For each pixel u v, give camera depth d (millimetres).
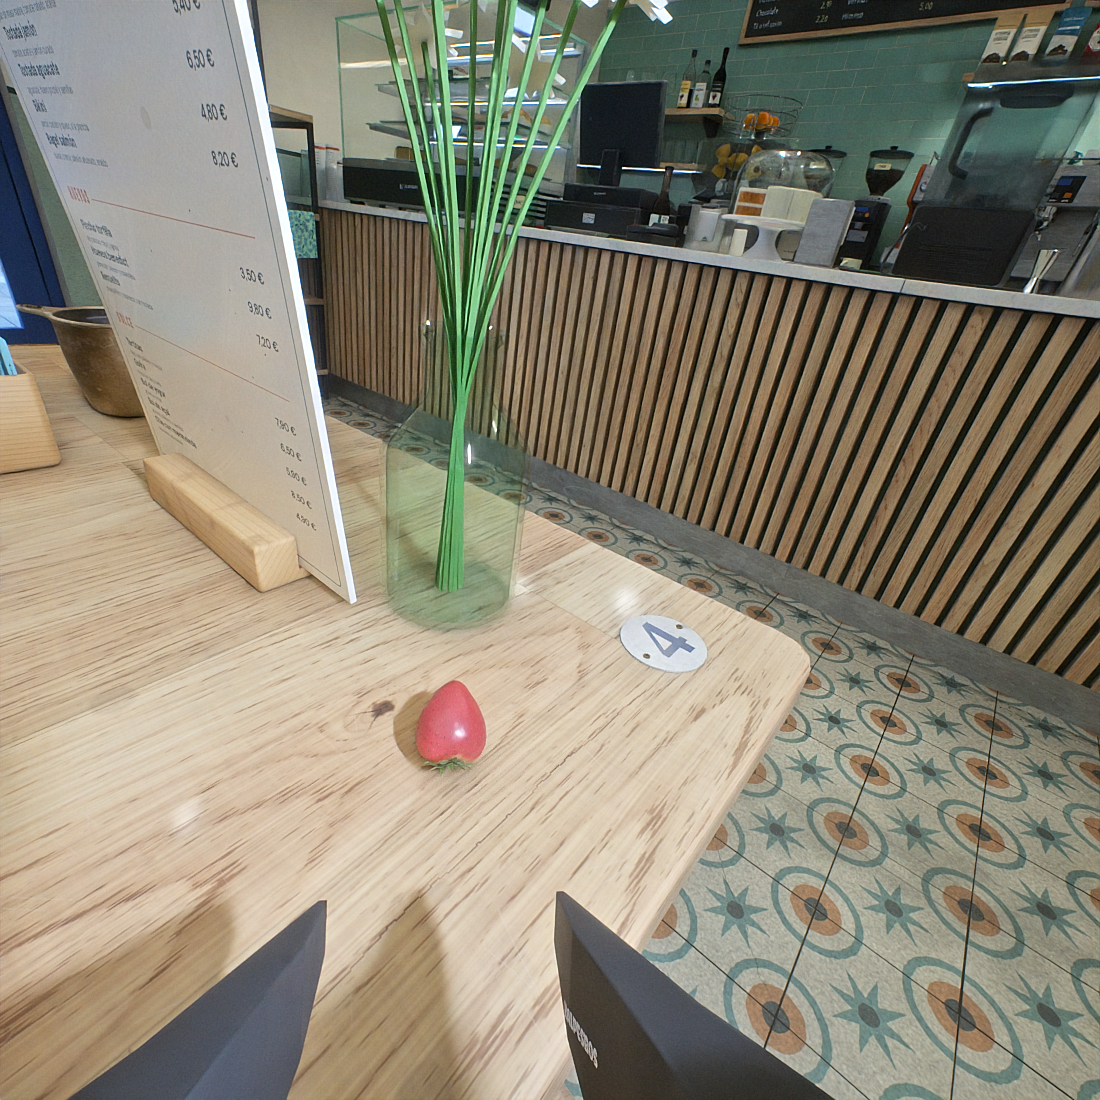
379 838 169
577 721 220
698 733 222
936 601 1513
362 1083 122
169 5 160
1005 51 2680
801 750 1236
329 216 2643
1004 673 1481
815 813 1096
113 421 427
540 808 185
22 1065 119
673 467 1901
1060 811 1178
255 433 247
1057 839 1116
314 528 247
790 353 1556
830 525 1631
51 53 220
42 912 143
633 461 1993
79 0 190
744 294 1589
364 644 244
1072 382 1221
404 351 2613
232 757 187
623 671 249
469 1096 122
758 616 1683
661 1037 68
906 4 2916
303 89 2675
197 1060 64
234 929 144
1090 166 2369
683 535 1977
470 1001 136
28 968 133
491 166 180
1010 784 1225
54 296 2379
